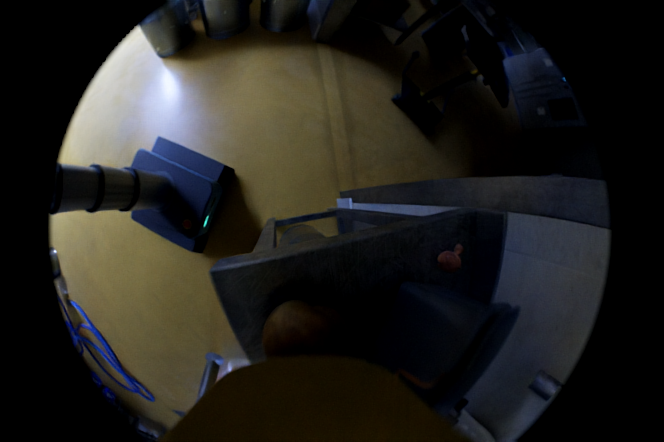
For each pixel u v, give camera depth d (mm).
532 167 2497
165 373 879
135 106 557
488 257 248
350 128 1066
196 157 718
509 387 181
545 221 166
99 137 455
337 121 1033
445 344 129
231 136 864
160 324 857
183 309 914
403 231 214
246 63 776
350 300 207
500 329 138
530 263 202
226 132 849
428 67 1169
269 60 816
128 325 740
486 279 254
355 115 1059
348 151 1089
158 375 850
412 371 148
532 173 2509
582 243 88
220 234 940
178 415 928
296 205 1050
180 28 371
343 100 1017
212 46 650
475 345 96
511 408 139
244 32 690
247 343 177
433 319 155
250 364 86
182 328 922
